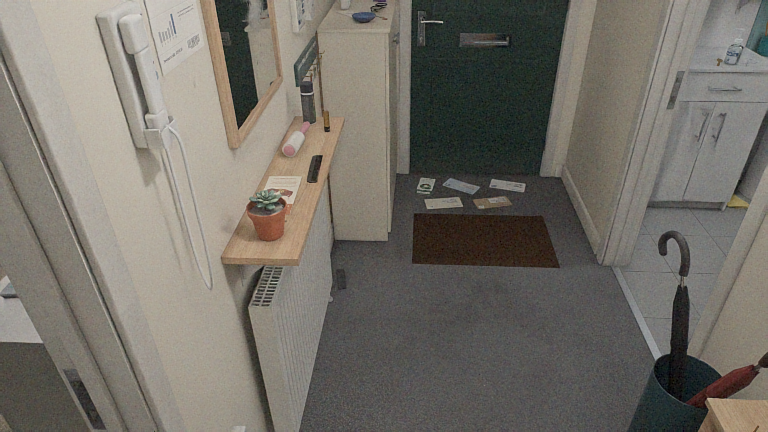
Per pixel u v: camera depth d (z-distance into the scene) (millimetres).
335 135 1826
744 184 3262
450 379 2100
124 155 839
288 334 1567
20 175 667
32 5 633
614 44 2596
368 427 1922
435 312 2418
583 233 2932
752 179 3196
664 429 1543
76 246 727
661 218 3051
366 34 2276
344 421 1944
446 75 3145
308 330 1868
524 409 1981
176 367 1040
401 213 3117
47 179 668
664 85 2165
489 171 3489
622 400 2011
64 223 706
